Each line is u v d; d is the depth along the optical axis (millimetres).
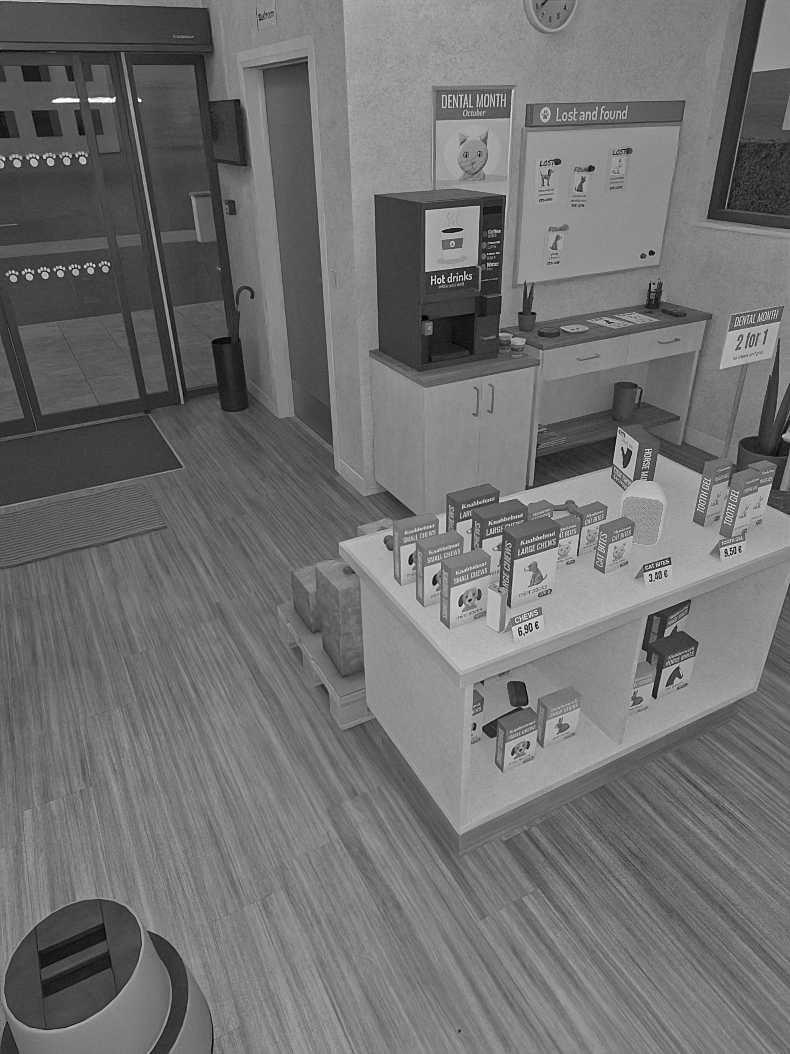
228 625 2995
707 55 3756
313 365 4487
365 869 2017
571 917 1885
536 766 2079
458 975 1764
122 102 4351
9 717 2561
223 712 2559
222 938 1856
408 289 3167
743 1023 1659
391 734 2203
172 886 1985
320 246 3658
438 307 3174
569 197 3725
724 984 1733
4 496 4060
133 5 4055
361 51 2987
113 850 2086
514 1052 1618
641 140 3779
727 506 2011
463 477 3523
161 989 1498
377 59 3029
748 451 3726
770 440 3700
